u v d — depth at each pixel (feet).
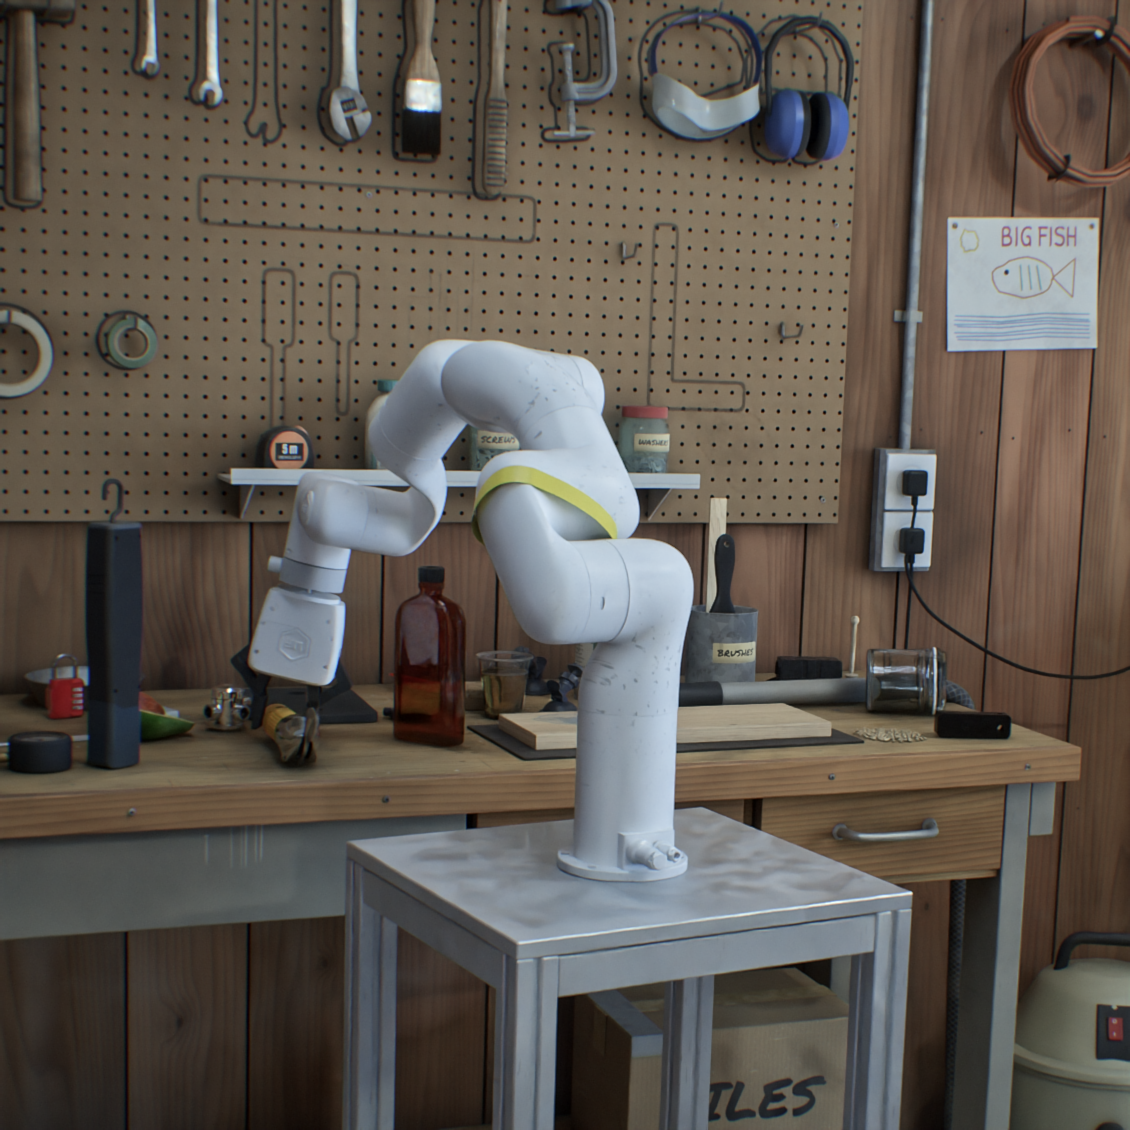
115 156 8.892
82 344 8.958
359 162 9.295
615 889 6.402
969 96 10.508
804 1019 9.801
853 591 10.692
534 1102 5.944
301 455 9.178
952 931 10.026
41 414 8.938
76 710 8.670
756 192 10.051
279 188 9.177
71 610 9.197
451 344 7.310
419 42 9.205
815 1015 9.865
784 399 10.278
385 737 8.533
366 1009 6.851
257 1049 9.841
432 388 7.258
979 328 10.727
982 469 10.872
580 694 6.552
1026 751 8.821
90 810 7.342
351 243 9.337
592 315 9.827
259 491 9.349
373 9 9.214
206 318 9.142
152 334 8.897
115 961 9.514
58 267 8.872
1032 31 10.591
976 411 10.804
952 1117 9.499
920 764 8.628
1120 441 11.177
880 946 6.478
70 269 8.892
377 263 9.396
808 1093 9.846
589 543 6.398
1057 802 11.380
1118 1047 10.170
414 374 7.298
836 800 8.681
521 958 5.824
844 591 10.672
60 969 9.423
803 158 10.118
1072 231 10.857
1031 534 11.051
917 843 8.866
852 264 10.404
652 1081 9.534
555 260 9.715
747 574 10.446
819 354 10.313
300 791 7.625
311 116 9.182
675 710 6.568
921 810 8.848
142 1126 9.683
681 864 6.606
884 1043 6.575
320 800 7.660
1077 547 11.175
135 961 9.550
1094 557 11.227
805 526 10.545
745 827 7.277
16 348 8.857
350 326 9.393
